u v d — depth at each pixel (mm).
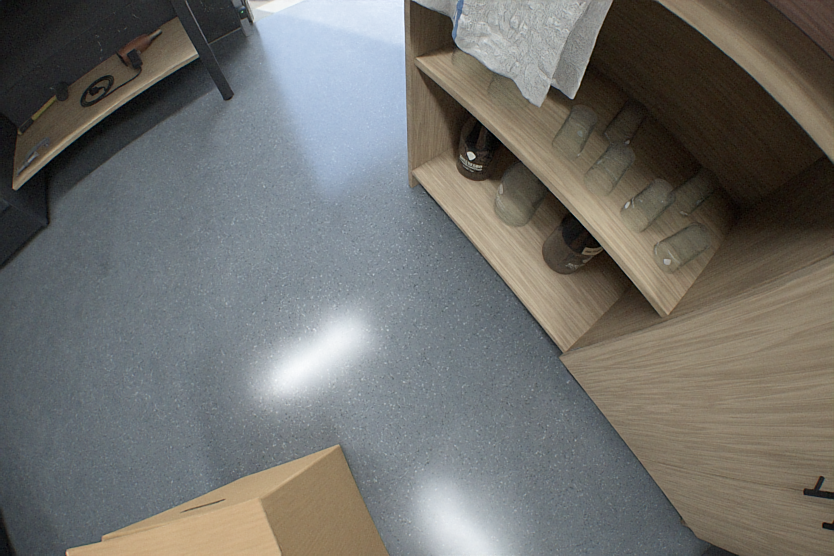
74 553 249
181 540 307
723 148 518
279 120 1219
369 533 679
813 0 121
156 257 1004
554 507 773
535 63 339
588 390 791
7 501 634
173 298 956
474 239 942
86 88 1044
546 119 595
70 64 1015
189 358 891
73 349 870
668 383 496
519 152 567
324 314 957
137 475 749
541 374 908
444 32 637
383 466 812
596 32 278
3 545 553
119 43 1120
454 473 809
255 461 799
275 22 1481
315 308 962
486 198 990
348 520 606
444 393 887
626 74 612
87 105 991
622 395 655
